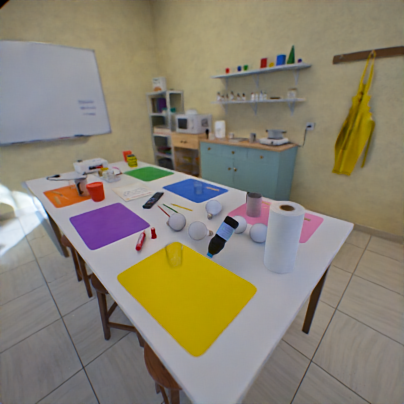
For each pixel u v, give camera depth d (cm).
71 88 286.3
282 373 111.6
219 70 281.8
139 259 78.8
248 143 248.6
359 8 172.3
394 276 170.1
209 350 49.0
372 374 110.1
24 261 200.1
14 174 271.5
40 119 272.8
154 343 50.8
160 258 78.8
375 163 199.6
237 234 92.0
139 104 360.1
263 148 227.1
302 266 73.0
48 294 163.6
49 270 187.9
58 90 277.2
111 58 310.7
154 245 86.5
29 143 273.1
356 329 131.9
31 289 168.8
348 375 110.1
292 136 244.7
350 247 204.8
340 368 113.0
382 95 180.7
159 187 147.2
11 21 229.7
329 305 147.8
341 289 159.8
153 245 86.5
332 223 97.8
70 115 294.2
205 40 281.2
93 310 149.5
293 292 63.2
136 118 363.5
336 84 200.0
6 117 250.4
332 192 234.9
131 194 136.0
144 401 102.7
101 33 293.5
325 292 157.8
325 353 119.9
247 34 241.0
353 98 191.9
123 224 102.3
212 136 282.8
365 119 189.5
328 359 117.1
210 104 311.4
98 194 124.7
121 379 111.3
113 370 115.1
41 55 256.1
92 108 310.7
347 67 190.4
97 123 321.3
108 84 317.8
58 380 111.7
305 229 93.6
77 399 104.1
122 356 121.4
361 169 208.9
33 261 199.8
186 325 54.5
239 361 46.7
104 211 115.6
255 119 269.7
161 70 359.4
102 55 301.7
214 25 265.2
